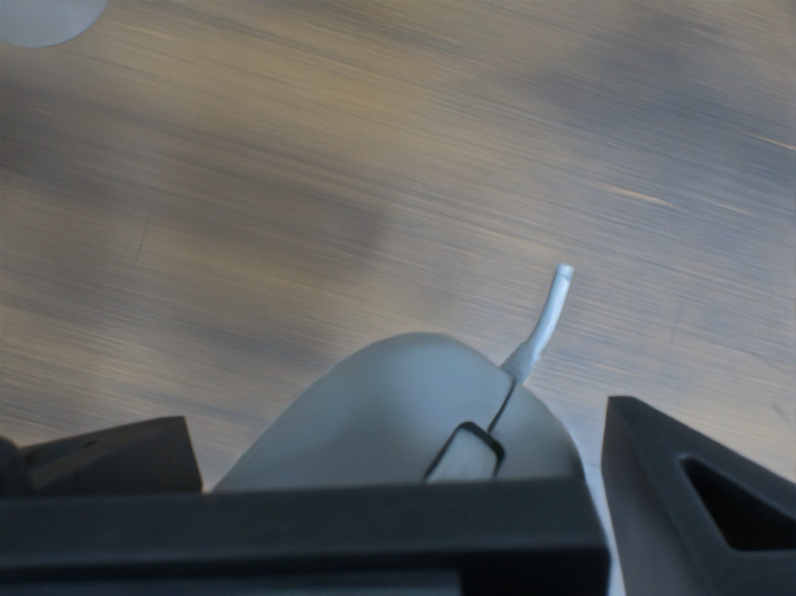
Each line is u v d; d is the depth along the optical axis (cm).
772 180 25.7
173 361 24.1
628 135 25.3
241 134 24.3
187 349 24.2
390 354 10.6
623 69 25.3
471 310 24.9
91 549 5.0
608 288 25.2
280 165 24.4
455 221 24.8
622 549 10.3
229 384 24.2
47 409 23.8
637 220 25.3
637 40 25.3
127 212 24.0
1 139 23.8
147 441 9.4
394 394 9.9
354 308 24.6
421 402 9.9
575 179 25.1
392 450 9.5
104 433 9.6
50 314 23.8
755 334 25.6
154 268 24.1
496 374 10.8
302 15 24.5
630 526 9.8
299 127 24.5
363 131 24.6
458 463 9.2
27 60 23.8
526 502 5.2
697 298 25.4
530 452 10.0
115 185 24.0
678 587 8.0
